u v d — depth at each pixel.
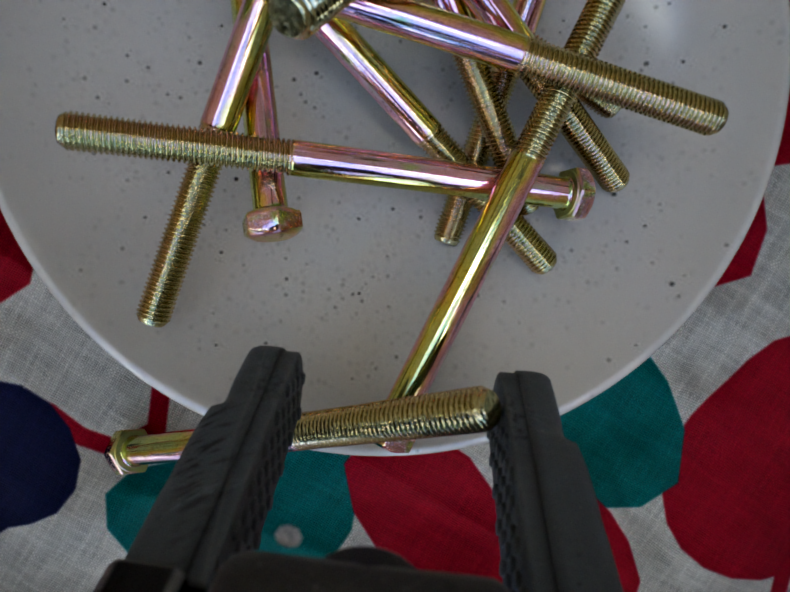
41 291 0.185
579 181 0.153
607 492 0.194
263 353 0.119
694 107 0.133
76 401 0.187
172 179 0.169
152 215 0.166
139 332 0.156
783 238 0.192
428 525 0.193
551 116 0.140
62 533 0.189
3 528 0.188
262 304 0.169
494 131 0.155
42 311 0.185
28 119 0.154
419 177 0.144
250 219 0.139
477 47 0.130
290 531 0.051
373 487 0.192
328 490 0.191
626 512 0.195
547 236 0.174
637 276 0.164
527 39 0.130
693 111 0.133
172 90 0.170
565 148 0.175
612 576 0.078
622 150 0.172
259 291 0.170
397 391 0.147
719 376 0.194
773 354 0.194
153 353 0.155
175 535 0.079
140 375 0.152
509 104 0.176
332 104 0.174
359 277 0.174
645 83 0.132
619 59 0.172
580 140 0.156
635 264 0.166
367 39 0.173
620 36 0.171
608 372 0.157
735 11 0.159
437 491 0.192
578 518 0.086
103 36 0.163
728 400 0.194
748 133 0.158
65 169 0.158
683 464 0.195
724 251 0.156
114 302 0.156
